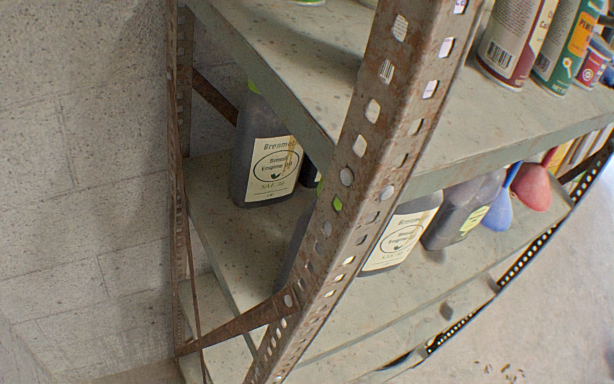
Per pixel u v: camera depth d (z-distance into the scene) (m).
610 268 1.775
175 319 1.154
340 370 0.897
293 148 0.580
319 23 0.370
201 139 0.750
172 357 1.513
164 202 0.843
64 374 1.327
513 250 0.631
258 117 0.531
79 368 1.327
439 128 0.279
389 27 0.177
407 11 0.162
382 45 0.186
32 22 0.479
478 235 0.649
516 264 0.957
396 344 0.936
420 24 0.157
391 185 0.244
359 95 0.217
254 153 0.570
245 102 0.538
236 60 0.367
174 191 0.742
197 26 0.575
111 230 0.850
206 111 0.705
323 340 0.531
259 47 0.330
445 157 0.259
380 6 0.177
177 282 1.034
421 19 0.155
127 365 1.434
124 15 0.523
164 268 1.026
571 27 0.283
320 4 0.399
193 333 0.952
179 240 0.909
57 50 0.525
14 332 1.005
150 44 0.572
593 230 1.981
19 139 0.608
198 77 0.619
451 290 0.592
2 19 0.457
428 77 0.177
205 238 0.632
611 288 1.675
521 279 1.744
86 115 0.625
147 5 0.523
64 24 0.500
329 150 0.267
